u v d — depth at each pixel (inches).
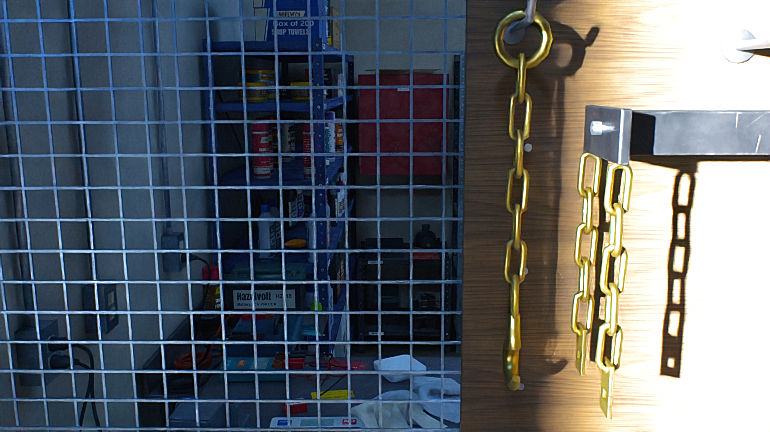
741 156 36.64
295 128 178.18
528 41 35.82
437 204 180.92
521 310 38.47
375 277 184.91
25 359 54.86
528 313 38.49
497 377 39.22
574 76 36.09
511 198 34.55
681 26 35.51
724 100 36.14
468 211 37.52
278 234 118.01
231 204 124.27
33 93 57.39
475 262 38.03
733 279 37.87
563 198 37.27
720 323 38.34
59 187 42.44
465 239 37.81
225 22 120.29
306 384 68.44
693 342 38.57
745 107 36.18
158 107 85.91
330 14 126.50
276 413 62.49
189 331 95.06
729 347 38.58
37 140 58.00
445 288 165.83
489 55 36.00
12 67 41.37
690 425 39.48
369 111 164.46
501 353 38.95
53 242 60.63
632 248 37.68
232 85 125.19
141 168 81.22
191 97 100.67
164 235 88.38
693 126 31.34
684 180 36.94
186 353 92.03
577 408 39.45
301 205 146.37
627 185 30.19
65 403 62.74
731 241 37.48
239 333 80.81
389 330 168.72
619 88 36.15
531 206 37.39
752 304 38.10
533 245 37.78
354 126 174.66
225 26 120.28
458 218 42.21
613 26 35.59
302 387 67.77
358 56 174.51
